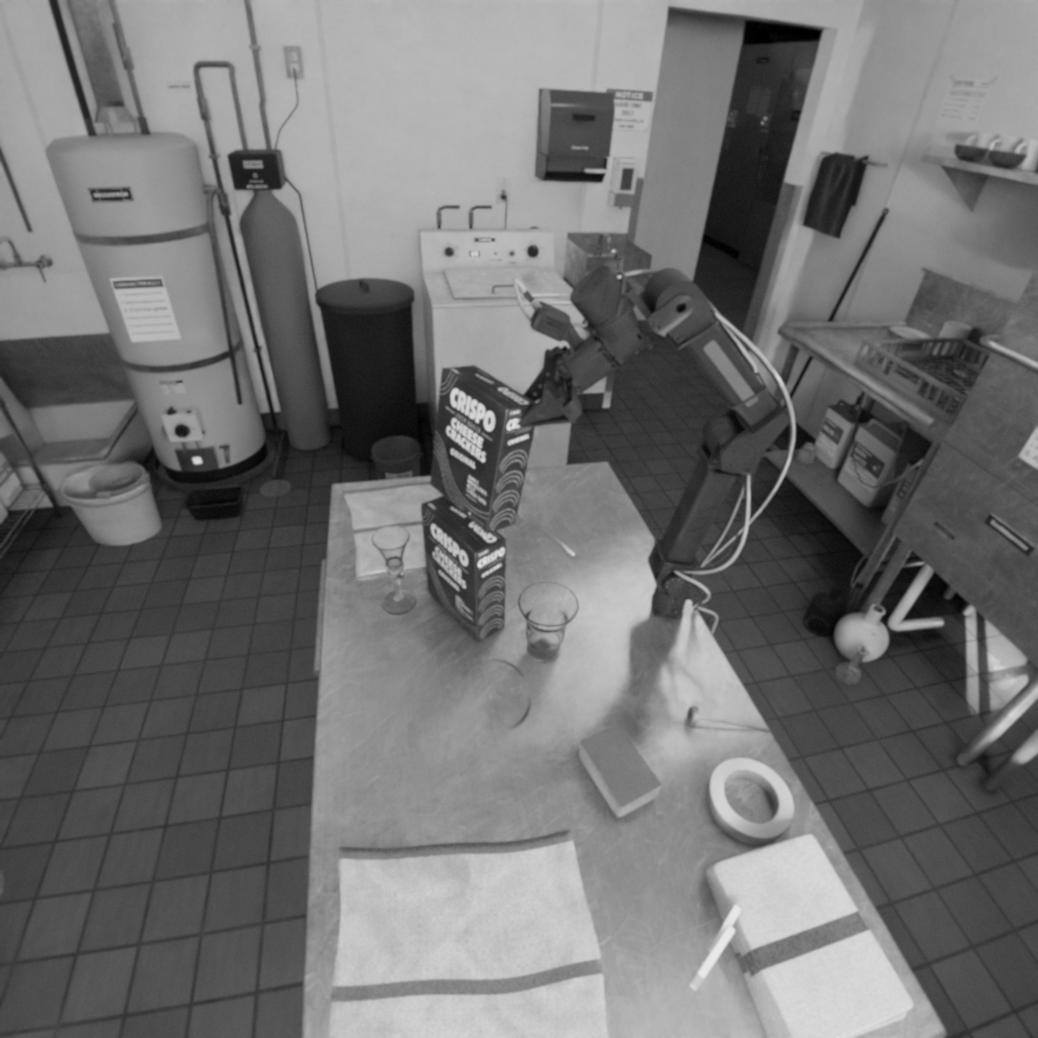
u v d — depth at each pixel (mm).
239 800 1633
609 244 2879
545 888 694
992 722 1684
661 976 629
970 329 2215
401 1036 573
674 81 3753
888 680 2078
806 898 655
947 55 2220
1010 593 1572
